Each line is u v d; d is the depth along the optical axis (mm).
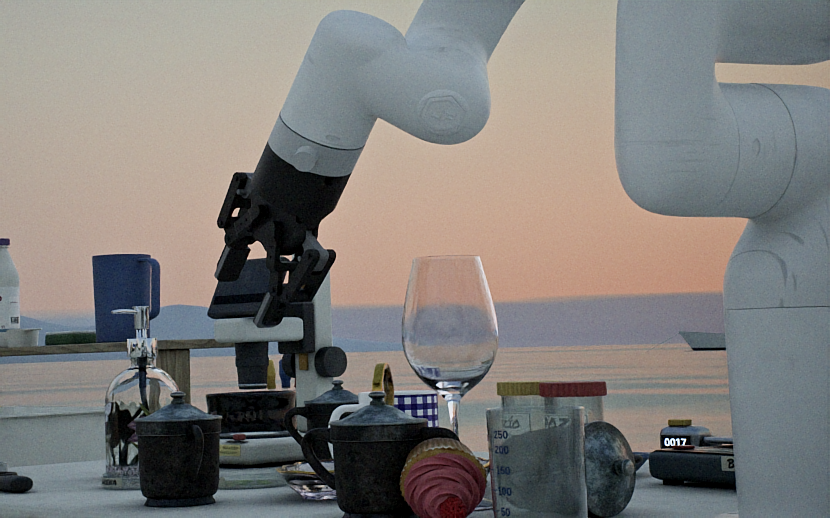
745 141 1045
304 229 1376
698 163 1037
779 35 1068
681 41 1039
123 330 3498
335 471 1330
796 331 1060
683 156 1039
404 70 1297
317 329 2118
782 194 1071
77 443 3171
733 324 1093
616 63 1100
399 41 1316
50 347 3621
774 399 1064
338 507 1442
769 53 1083
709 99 1034
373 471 1303
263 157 1373
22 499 1641
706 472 1541
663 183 1051
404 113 1308
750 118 1052
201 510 1455
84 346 3509
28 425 3111
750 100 1063
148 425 1503
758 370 1072
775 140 1055
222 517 1386
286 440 1992
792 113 1067
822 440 1051
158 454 1497
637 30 1070
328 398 1904
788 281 1064
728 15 1042
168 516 1411
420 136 1320
